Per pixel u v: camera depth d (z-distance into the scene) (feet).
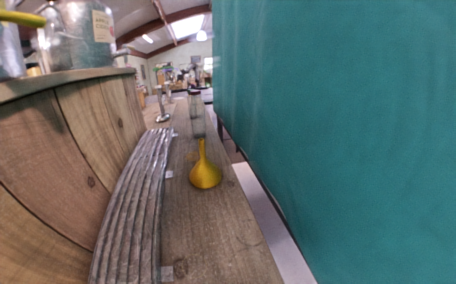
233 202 0.937
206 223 0.795
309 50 0.469
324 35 0.356
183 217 0.823
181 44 18.326
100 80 0.751
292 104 0.718
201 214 0.851
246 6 0.805
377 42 0.168
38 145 0.257
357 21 0.192
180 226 0.766
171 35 12.152
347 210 0.408
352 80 0.324
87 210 0.544
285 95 0.752
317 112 0.561
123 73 1.102
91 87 0.653
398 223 0.175
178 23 10.493
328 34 0.336
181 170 1.221
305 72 0.550
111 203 0.754
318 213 0.594
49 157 0.324
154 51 17.676
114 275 0.374
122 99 1.183
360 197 0.350
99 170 0.761
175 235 0.710
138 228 0.639
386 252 0.186
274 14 0.542
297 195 0.804
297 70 0.593
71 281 0.213
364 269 0.249
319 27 0.355
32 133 0.221
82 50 0.518
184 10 7.773
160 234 0.689
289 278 1.710
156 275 0.442
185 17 8.287
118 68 0.974
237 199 0.959
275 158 1.024
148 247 0.554
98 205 0.667
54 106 0.343
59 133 0.397
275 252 2.217
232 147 6.974
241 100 1.496
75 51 0.474
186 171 1.211
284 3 0.435
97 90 0.734
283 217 1.087
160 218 0.773
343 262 0.364
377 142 0.276
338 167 0.469
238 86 1.455
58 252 0.231
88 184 0.613
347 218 0.402
